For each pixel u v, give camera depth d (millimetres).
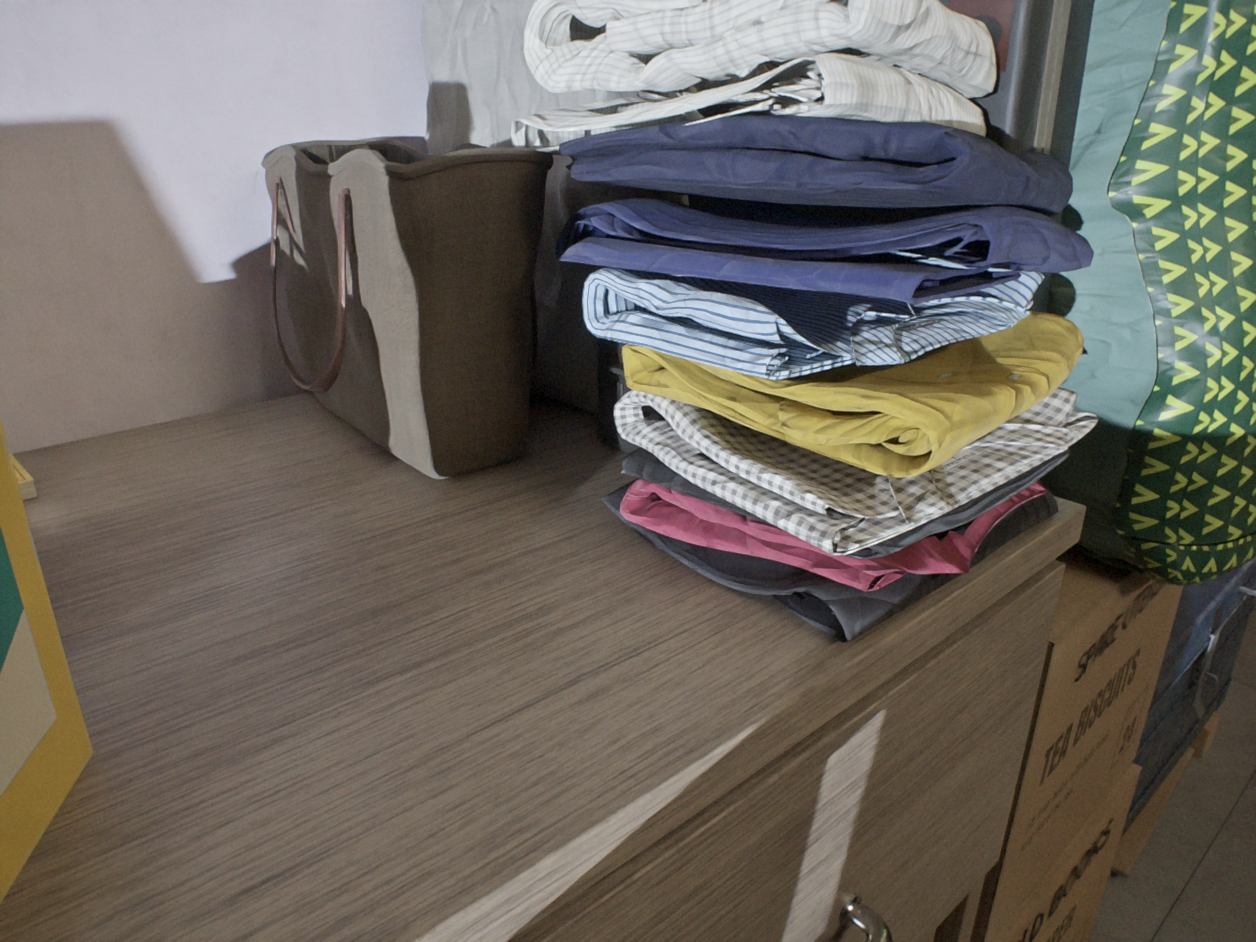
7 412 616
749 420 425
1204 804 1339
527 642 397
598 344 608
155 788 306
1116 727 840
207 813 296
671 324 450
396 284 509
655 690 364
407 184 470
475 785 311
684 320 510
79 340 635
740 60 411
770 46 399
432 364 525
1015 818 675
